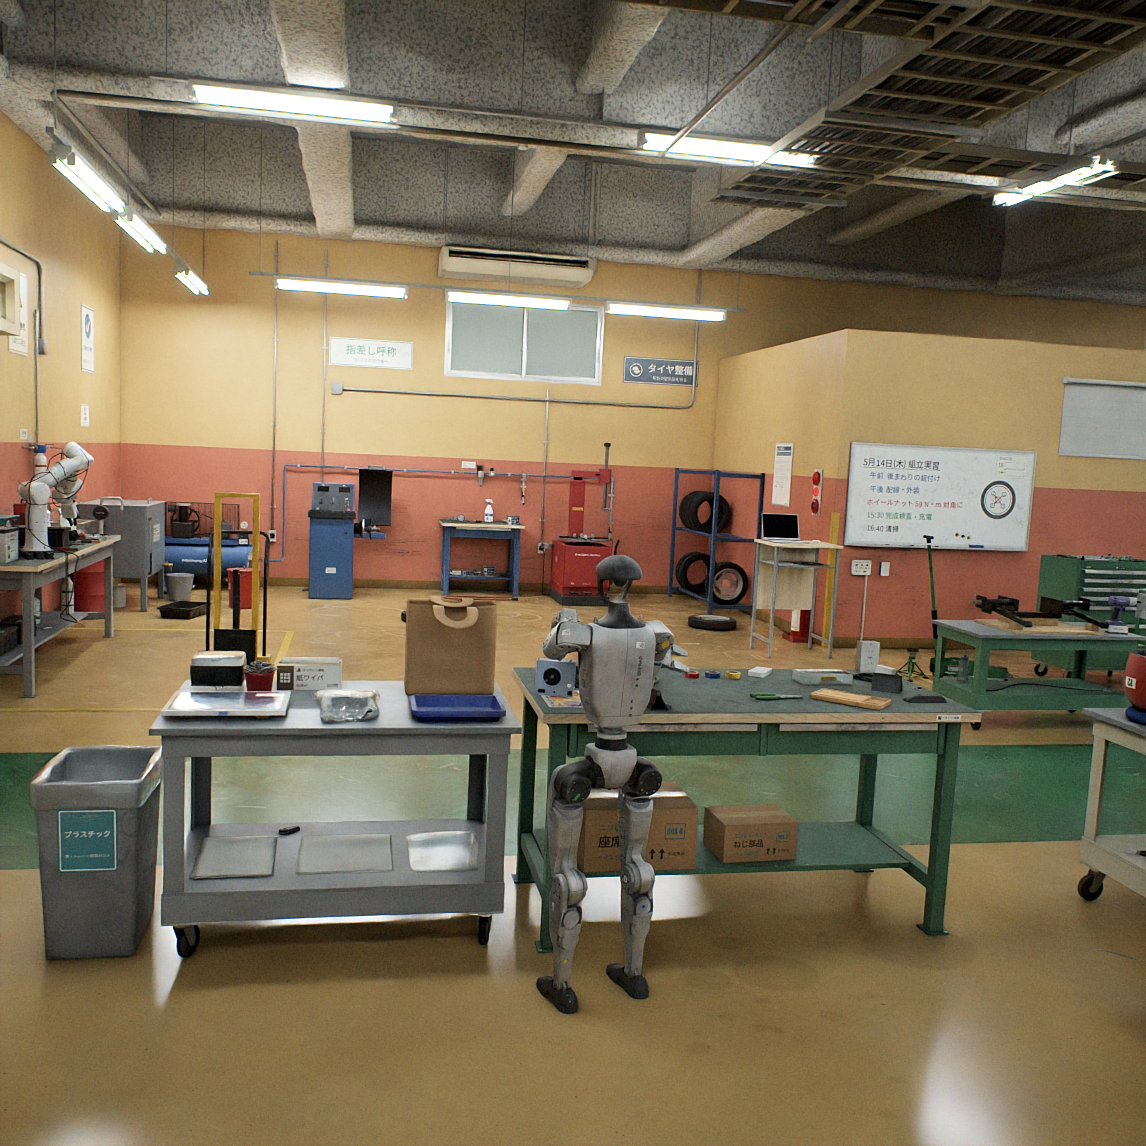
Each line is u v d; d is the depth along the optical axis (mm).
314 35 5797
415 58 7340
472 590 12229
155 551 10082
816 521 9695
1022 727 6825
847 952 3545
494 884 3395
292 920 3591
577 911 3092
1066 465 9714
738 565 11243
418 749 3296
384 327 11714
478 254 11272
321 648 8362
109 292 10691
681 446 12514
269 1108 2575
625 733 3080
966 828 4833
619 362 12255
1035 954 3596
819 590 9597
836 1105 2693
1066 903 4038
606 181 11863
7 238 7627
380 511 11843
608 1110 2629
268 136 11143
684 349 12381
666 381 12380
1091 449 9729
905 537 9485
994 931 3761
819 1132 2581
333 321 11605
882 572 9453
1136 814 5150
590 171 11815
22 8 6860
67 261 9167
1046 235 12047
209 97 6484
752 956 3485
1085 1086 2829
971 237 12758
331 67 6226
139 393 11320
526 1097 2666
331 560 10971
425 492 12012
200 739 3168
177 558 11072
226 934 3467
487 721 3369
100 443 10464
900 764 5832
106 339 10614
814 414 9798
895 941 3645
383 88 7332
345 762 5395
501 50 7450
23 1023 2893
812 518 9783
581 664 3052
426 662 3669
